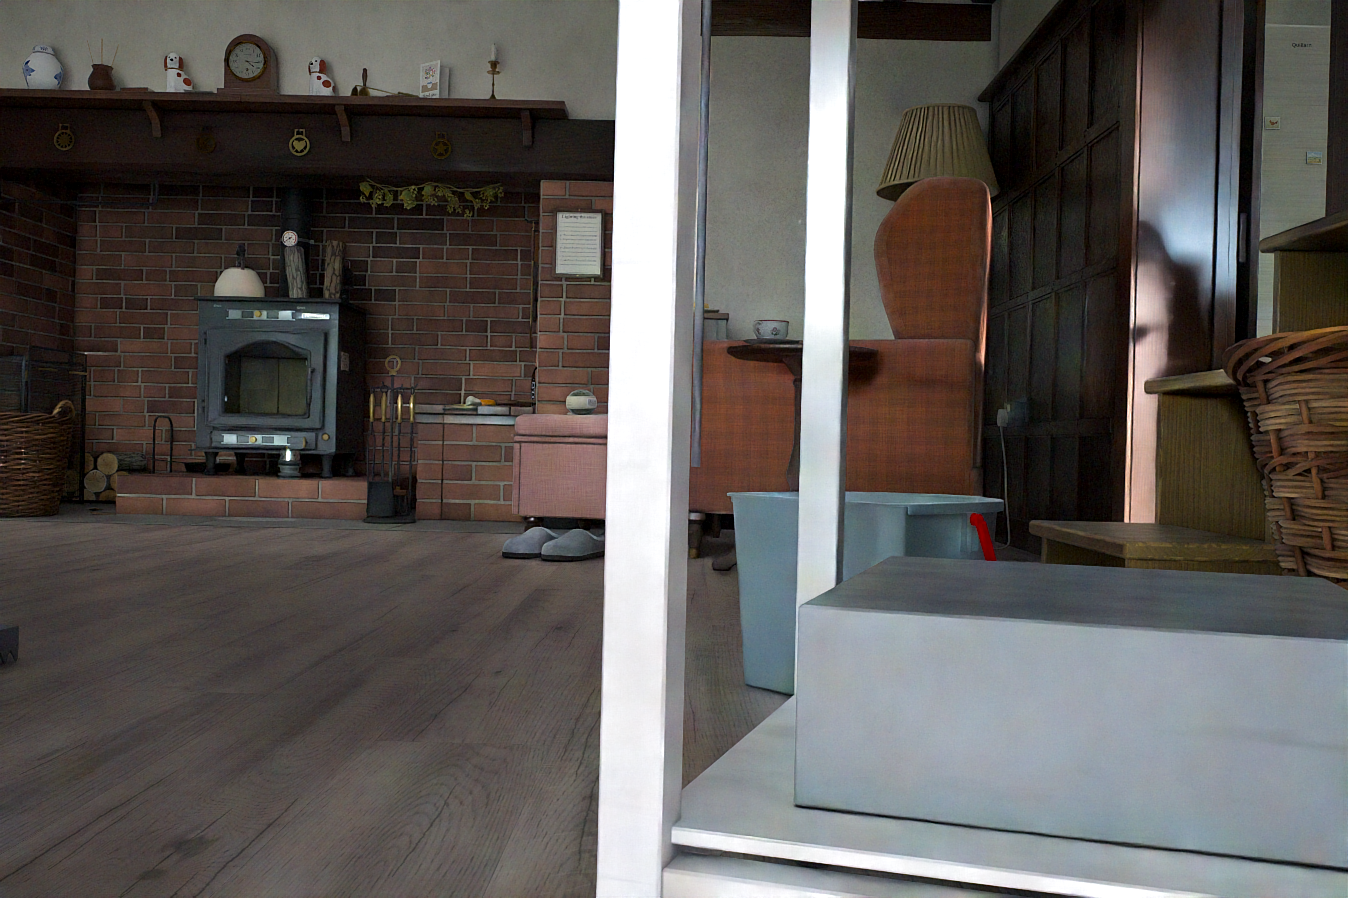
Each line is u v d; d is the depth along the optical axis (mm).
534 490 3656
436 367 5649
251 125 4789
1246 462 1891
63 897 867
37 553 3231
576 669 1781
